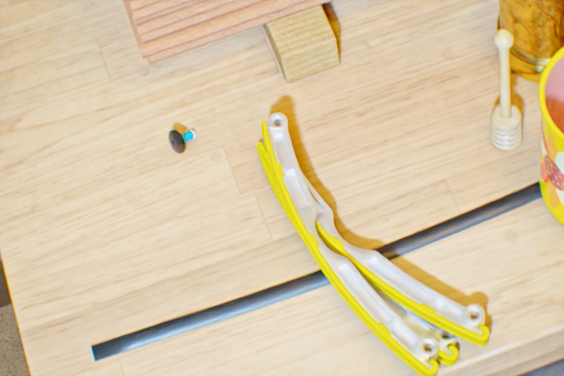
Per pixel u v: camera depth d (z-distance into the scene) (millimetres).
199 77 987
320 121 952
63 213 942
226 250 909
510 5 899
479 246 884
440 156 923
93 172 957
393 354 853
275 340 870
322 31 954
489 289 867
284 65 956
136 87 990
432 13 987
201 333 879
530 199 896
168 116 973
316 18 961
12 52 1024
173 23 937
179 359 872
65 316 900
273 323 876
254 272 897
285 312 879
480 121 934
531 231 884
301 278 889
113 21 1026
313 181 927
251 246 908
